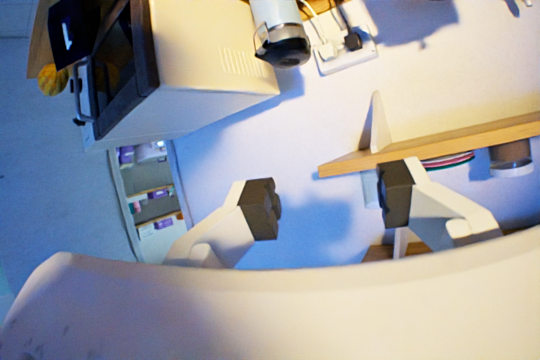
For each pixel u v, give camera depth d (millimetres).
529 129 238
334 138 660
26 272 1011
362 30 518
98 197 1576
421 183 66
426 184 65
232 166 894
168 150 1087
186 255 66
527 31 317
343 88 620
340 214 685
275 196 98
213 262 67
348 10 566
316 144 693
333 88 636
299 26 375
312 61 655
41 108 1279
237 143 862
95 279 53
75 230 1379
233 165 891
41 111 1278
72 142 1466
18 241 1021
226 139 890
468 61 428
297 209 766
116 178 1752
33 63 456
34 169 1204
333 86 635
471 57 421
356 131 621
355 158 420
